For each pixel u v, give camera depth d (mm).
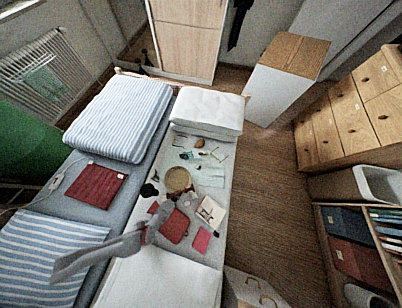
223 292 896
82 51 1932
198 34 1718
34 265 678
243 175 1585
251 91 1575
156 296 633
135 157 926
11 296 643
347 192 1163
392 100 988
